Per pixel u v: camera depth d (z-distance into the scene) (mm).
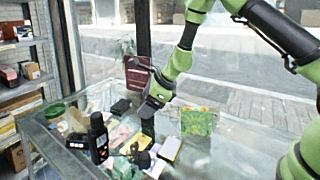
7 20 1425
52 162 446
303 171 225
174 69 408
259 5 253
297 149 258
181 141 483
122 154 417
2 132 1150
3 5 1396
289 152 255
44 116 633
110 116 588
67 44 1688
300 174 228
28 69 1315
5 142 1134
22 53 1532
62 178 420
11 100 1417
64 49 1709
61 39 1682
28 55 1573
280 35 237
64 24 1648
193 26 351
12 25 1324
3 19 1403
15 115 1370
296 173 234
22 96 1478
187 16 346
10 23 1319
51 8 1671
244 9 264
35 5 1590
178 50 379
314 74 208
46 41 1285
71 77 1754
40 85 1272
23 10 1514
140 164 404
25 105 1421
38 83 1273
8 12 1427
